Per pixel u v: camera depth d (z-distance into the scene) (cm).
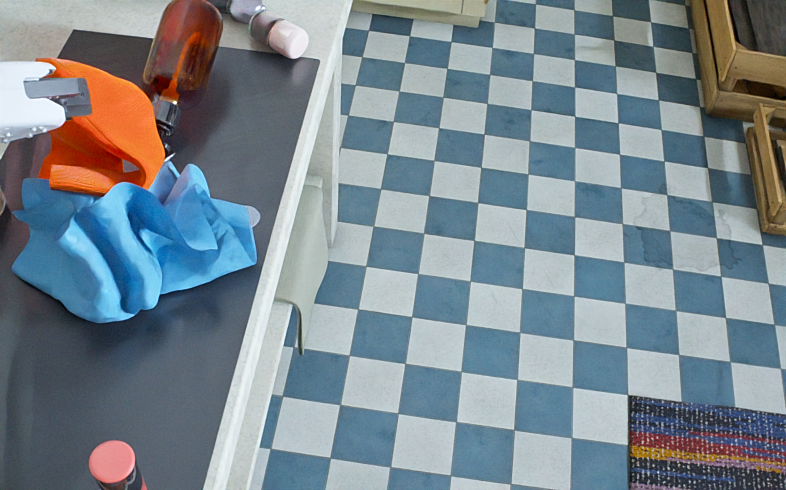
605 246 183.0
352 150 194.4
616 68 217.9
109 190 74.4
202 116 90.3
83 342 73.3
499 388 161.1
